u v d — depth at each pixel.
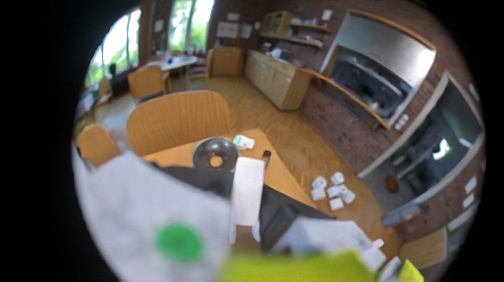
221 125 0.440
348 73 2.712
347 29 0.960
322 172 1.465
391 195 1.611
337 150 1.836
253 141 0.418
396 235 0.992
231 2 1.299
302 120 2.214
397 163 2.471
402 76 0.712
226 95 2.049
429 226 0.508
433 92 0.442
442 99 0.826
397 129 0.974
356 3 0.580
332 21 1.061
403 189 1.935
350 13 0.771
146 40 0.724
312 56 1.663
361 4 0.540
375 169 1.986
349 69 2.583
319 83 1.761
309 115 2.146
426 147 1.444
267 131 1.669
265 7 1.786
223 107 0.394
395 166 2.584
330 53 1.357
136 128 0.206
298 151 1.589
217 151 0.349
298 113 2.353
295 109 2.335
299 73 1.614
